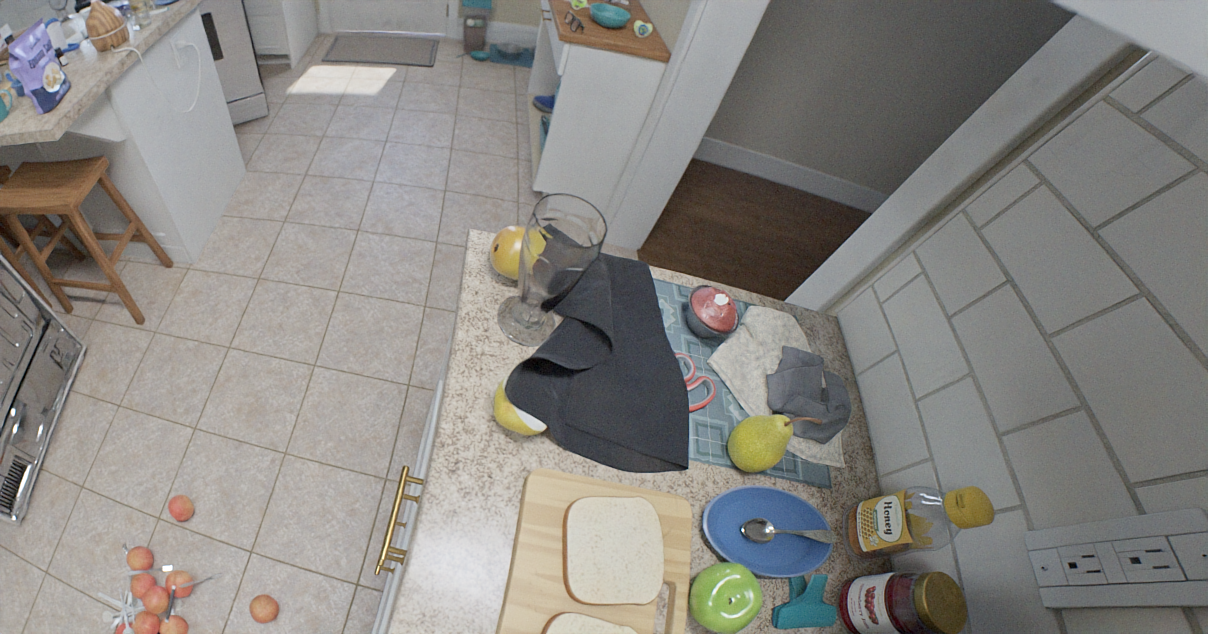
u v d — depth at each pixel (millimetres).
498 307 559
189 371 1686
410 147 2107
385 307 1674
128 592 1324
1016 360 191
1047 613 134
